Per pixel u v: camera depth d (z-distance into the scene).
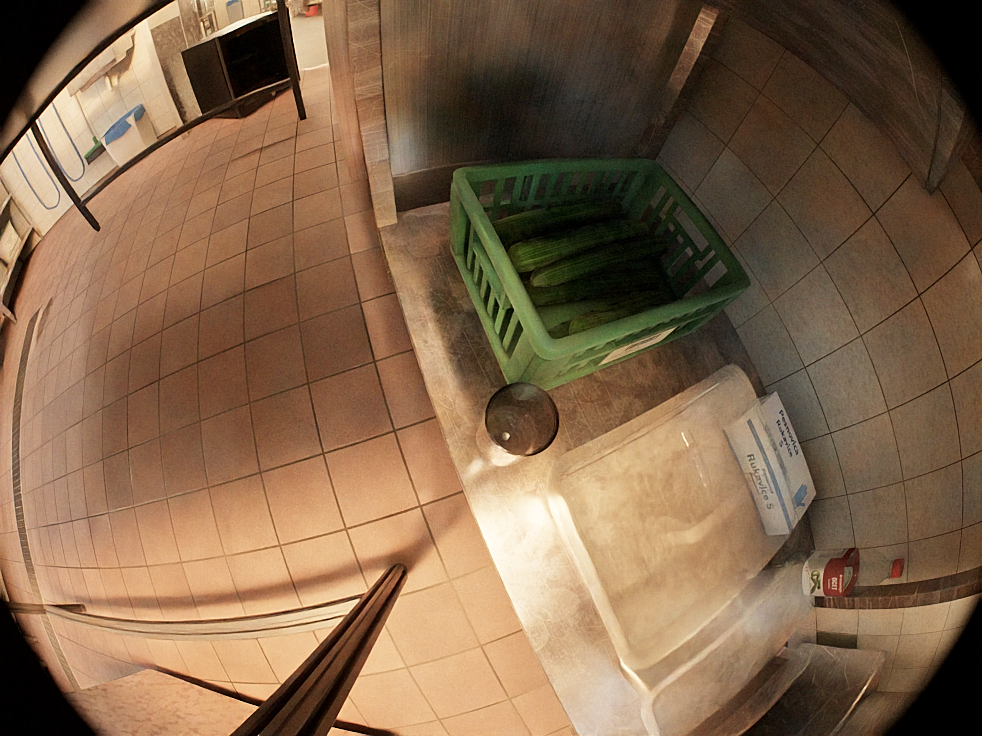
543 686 0.455
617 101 0.523
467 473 0.428
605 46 0.392
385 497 0.579
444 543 0.560
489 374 0.485
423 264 0.546
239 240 0.760
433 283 0.533
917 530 0.174
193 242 0.742
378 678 0.427
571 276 0.460
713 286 0.485
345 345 0.683
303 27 1.961
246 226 0.782
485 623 0.506
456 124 0.491
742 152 0.449
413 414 0.648
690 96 0.487
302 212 0.818
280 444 0.584
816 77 0.210
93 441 0.456
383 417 0.637
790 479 0.406
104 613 0.254
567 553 0.400
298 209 0.822
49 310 0.527
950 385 0.141
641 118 0.578
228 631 0.269
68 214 0.742
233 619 0.289
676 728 0.268
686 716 0.279
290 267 0.742
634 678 0.322
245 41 0.894
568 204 0.515
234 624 0.273
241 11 2.956
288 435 0.593
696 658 0.333
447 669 0.456
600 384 0.501
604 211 0.526
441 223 0.587
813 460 0.471
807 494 0.398
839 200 0.298
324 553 0.518
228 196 0.827
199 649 0.347
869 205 0.243
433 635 0.484
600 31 0.360
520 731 0.399
